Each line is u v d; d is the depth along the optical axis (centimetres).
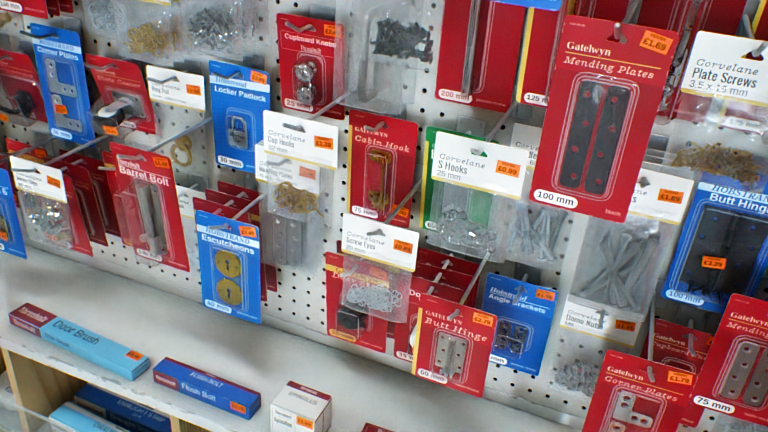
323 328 104.5
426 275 85.8
